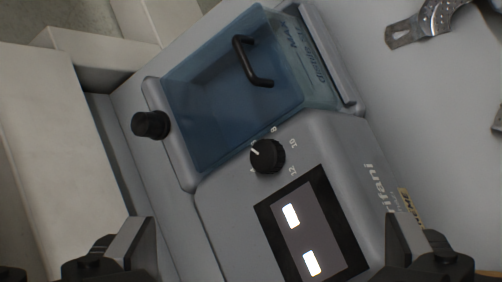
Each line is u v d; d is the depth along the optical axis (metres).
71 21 0.932
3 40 0.836
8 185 0.671
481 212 0.648
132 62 0.888
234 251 0.666
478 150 0.650
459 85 0.661
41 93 0.737
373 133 0.705
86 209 0.704
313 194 0.624
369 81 0.708
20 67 0.734
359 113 0.696
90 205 0.710
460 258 0.183
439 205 0.668
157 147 0.849
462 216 0.656
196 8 1.047
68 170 0.712
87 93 0.866
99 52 0.855
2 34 0.839
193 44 0.825
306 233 0.627
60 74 0.768
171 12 0.998
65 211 0.685
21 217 0.660
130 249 0.197
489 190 0.644
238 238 0.664
